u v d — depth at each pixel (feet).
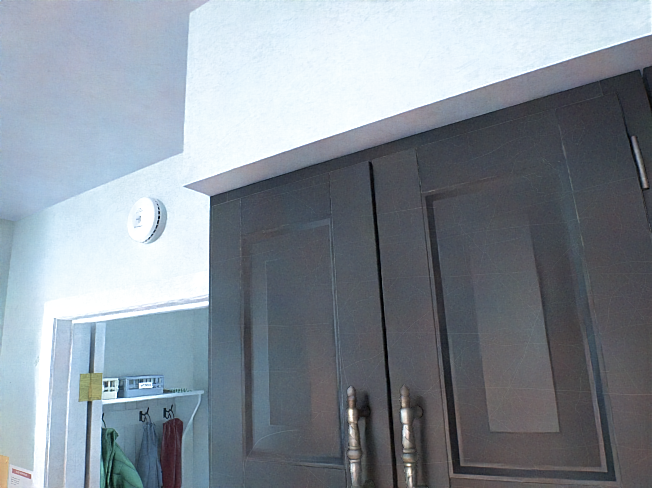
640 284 1.262
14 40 2.574
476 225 1.552
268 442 1.851
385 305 1.668
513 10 1.498
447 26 1.620
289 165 2.061
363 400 1.644
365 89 1.759
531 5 1.468
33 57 2.736
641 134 1.383
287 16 2.064
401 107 1.660
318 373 1.780
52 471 4.451
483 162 1.573
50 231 5.207
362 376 1.664
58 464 4.515
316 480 1.682
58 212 5.186
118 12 2.437
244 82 2.132
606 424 1.251
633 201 1.308
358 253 1.767
